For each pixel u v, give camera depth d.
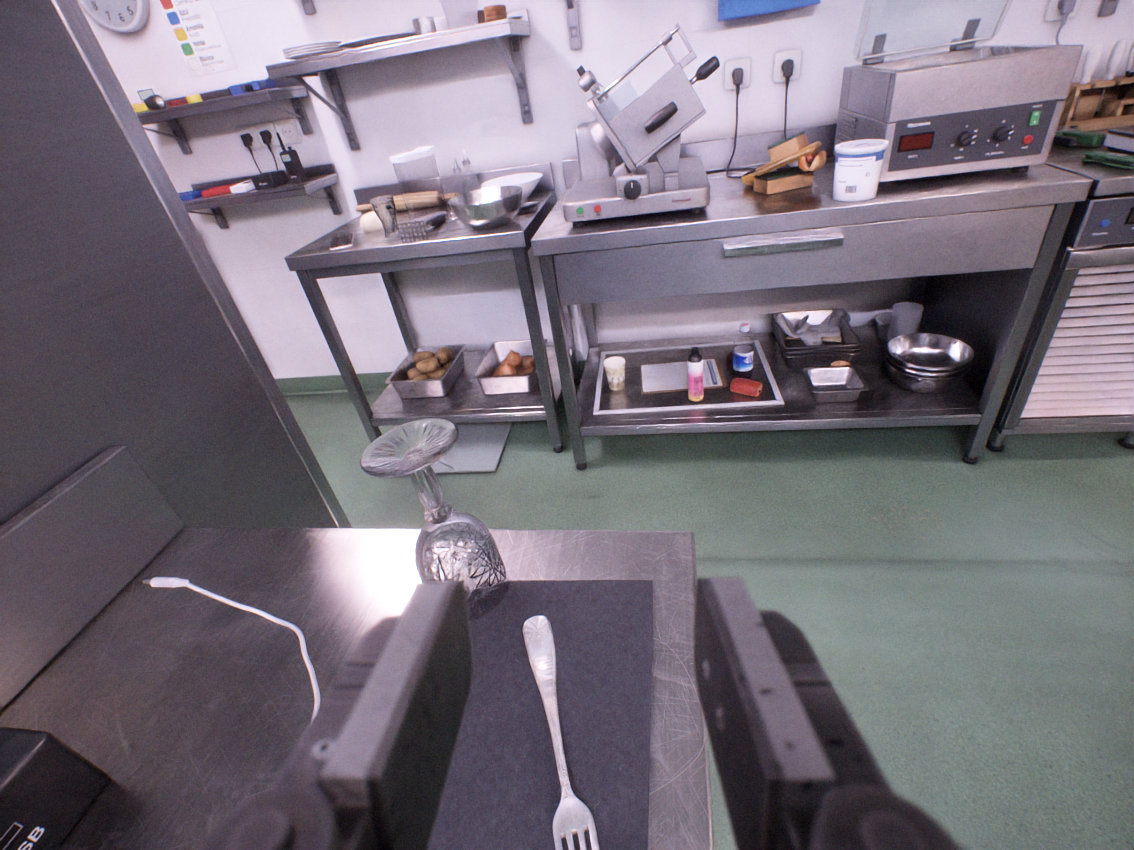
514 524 1.823
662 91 1.309
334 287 2.503
